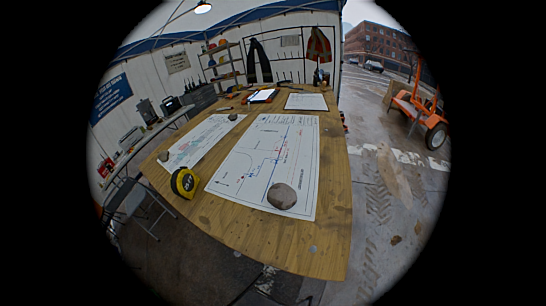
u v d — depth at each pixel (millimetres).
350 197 218
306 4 1107
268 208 236
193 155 411
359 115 2103
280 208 213
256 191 270
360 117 2040
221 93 2737
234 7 1300
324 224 192
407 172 966
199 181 314
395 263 401
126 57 726
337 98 2189
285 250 171
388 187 934
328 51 1526
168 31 1169
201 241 866
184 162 388
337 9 1005
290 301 462
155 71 1364
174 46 1483
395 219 680
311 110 536
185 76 1996
